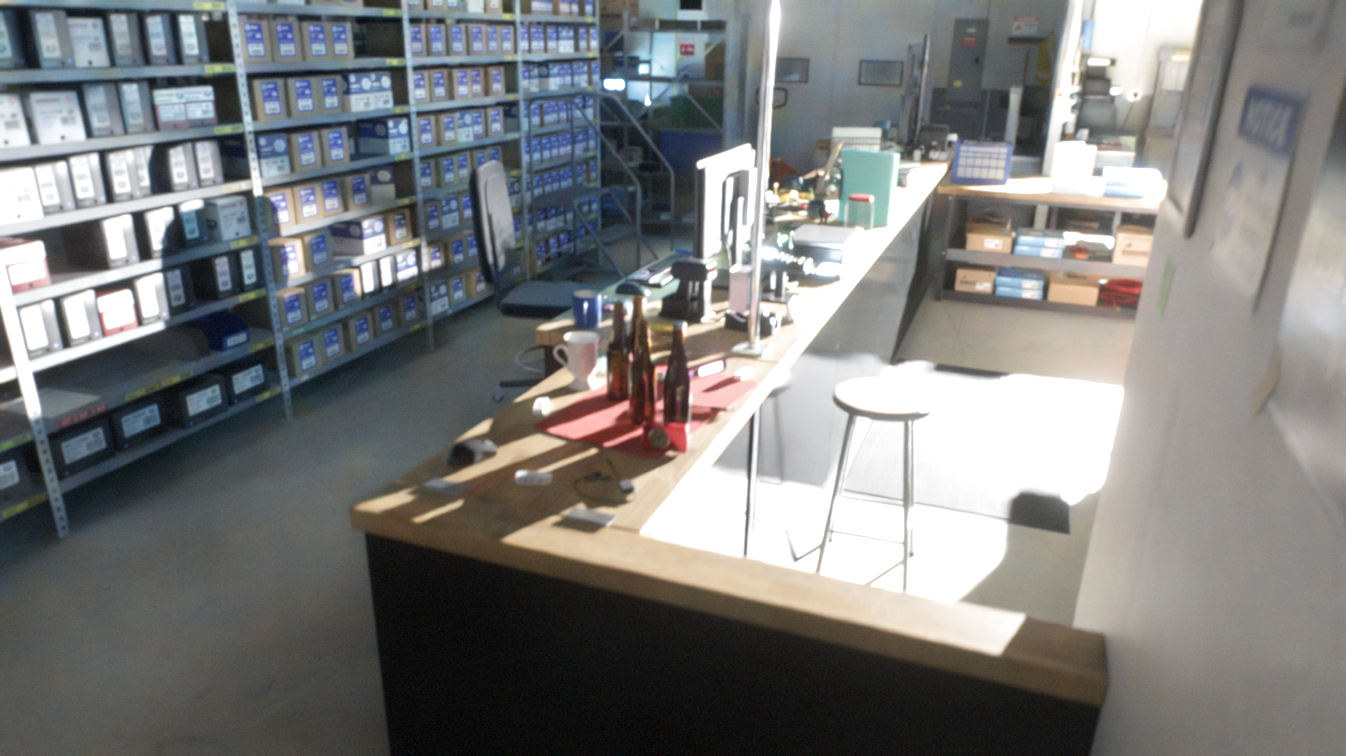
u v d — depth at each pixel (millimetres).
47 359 3216
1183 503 956
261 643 2806
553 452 1871
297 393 4702
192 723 2481
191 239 3760
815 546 3392
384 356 5248
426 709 1772
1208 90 1147
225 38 3810
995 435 4342
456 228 5427
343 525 3474
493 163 4278
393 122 4762
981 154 6301
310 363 4430
